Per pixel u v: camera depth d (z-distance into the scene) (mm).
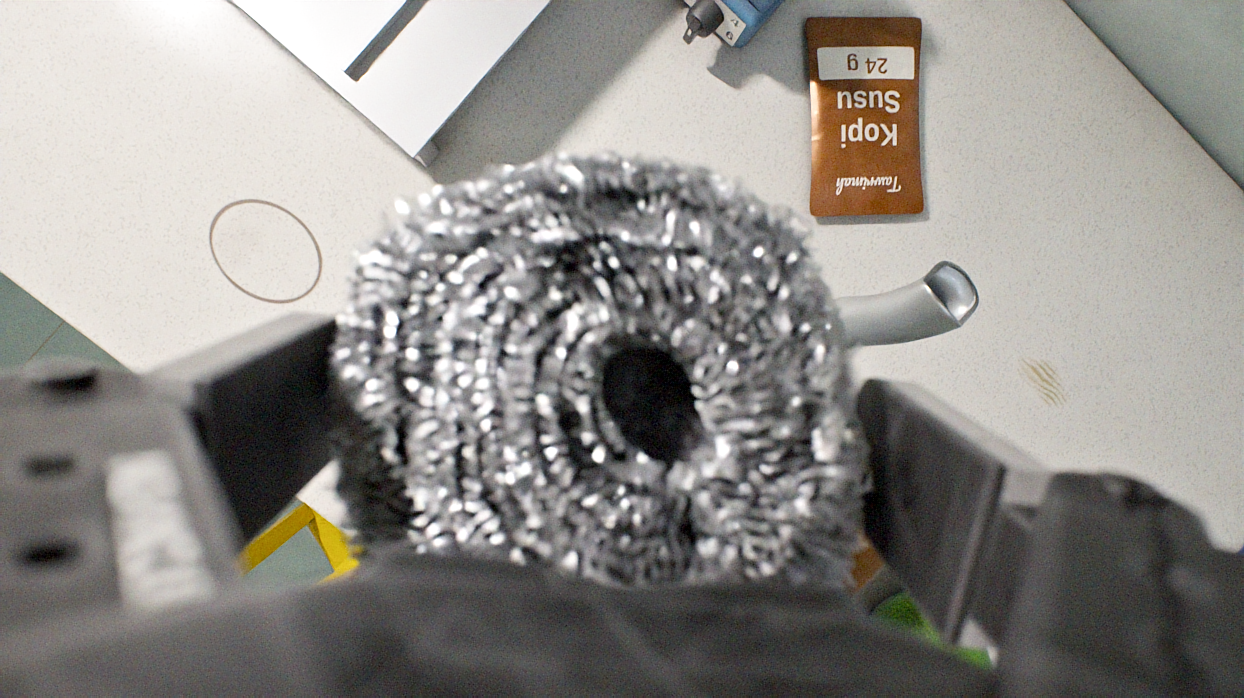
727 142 416
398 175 396
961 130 431
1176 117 450
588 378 90
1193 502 466
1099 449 456
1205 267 456
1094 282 448
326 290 395
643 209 89
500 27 354
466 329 80
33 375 54
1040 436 451
